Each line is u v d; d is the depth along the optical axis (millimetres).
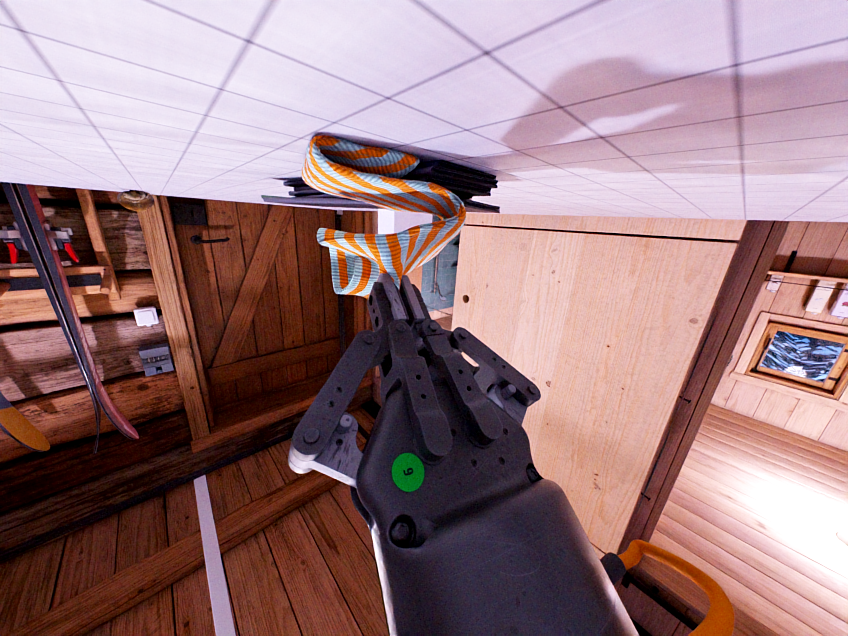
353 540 1295
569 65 55
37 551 1178
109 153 186
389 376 138
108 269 1032
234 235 1482
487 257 764
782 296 2090
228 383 1653
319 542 1279
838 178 128
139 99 87
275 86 72
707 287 466
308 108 85
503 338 772
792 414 2154
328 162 113
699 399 820
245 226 1504
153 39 55
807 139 84
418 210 172
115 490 1307
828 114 68
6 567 1120
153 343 1258
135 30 53
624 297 553
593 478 659
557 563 78
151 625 992
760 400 2262
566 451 696
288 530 1318
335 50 55
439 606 74
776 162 110
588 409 640
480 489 109
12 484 1087
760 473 1757
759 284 700
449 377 133
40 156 220
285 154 154
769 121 74
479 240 773
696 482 1662
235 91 77
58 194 983
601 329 592
